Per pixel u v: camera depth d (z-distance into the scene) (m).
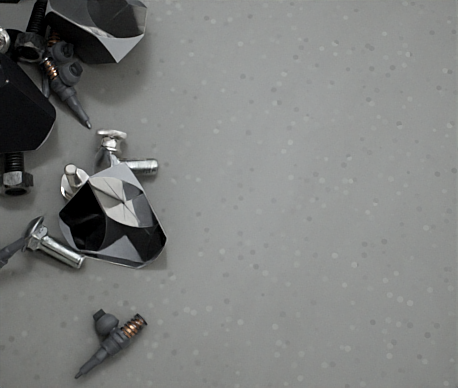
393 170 0.666
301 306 0.636
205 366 0.624
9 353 0.626
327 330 0.631
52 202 0.659
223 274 0.643
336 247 0.649
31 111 0.642
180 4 0.707
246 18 0.703
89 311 0.635
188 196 0.660
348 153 0.670
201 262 0.645
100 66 0.691
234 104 0.682
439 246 0.649
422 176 0.664
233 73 0.689
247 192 0.661
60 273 0.643
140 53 0.694
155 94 0.684
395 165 0.667
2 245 0.649
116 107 0.681
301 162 0.668
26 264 0.645
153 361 0.625
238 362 0.624
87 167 0.667
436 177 0.664
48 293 0.639
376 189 0.662
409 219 0.655
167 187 0.662
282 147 0.671
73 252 0.636
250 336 0.630
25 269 0.644
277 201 0.659
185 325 0.632
